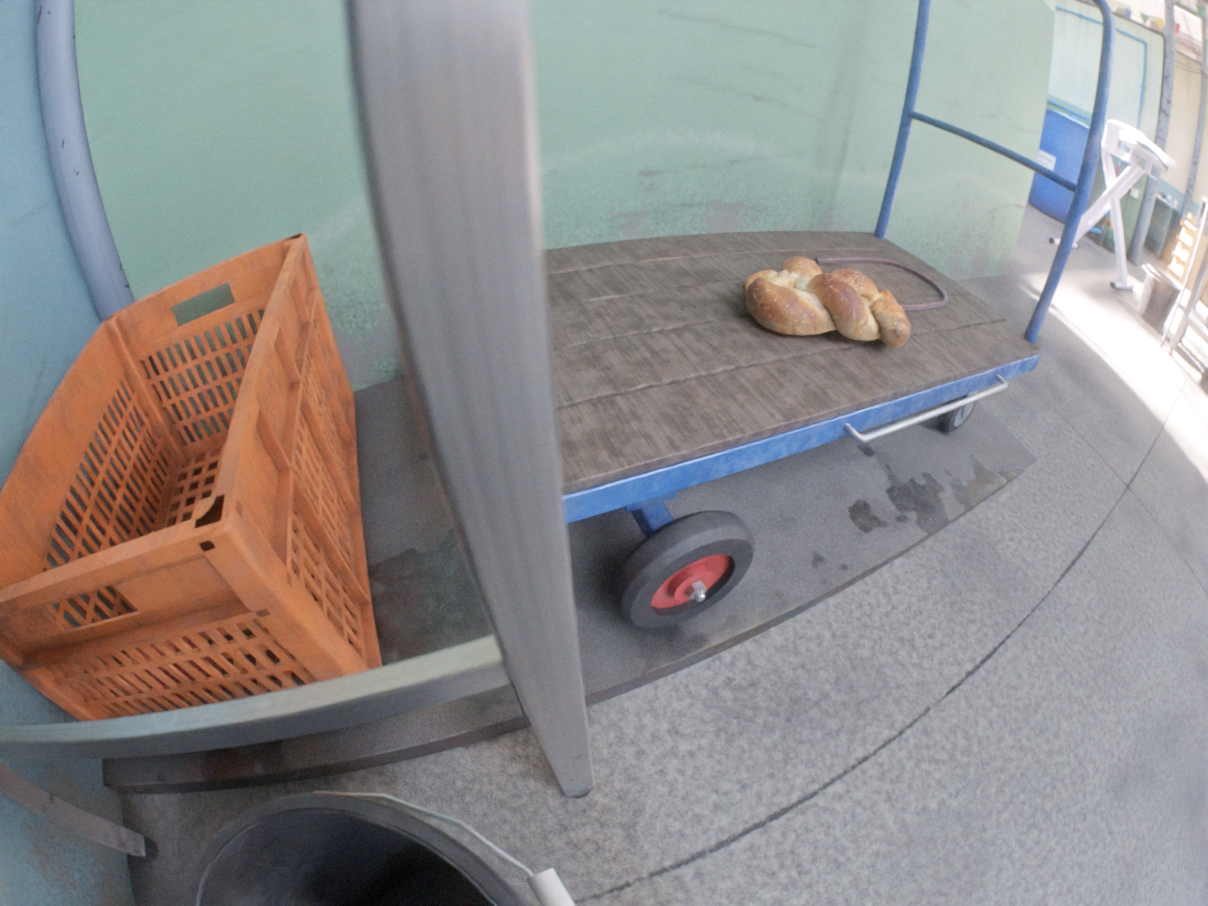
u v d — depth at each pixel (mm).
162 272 574
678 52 679
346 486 590
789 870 367
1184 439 800
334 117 567
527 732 490
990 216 1214
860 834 382
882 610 575
